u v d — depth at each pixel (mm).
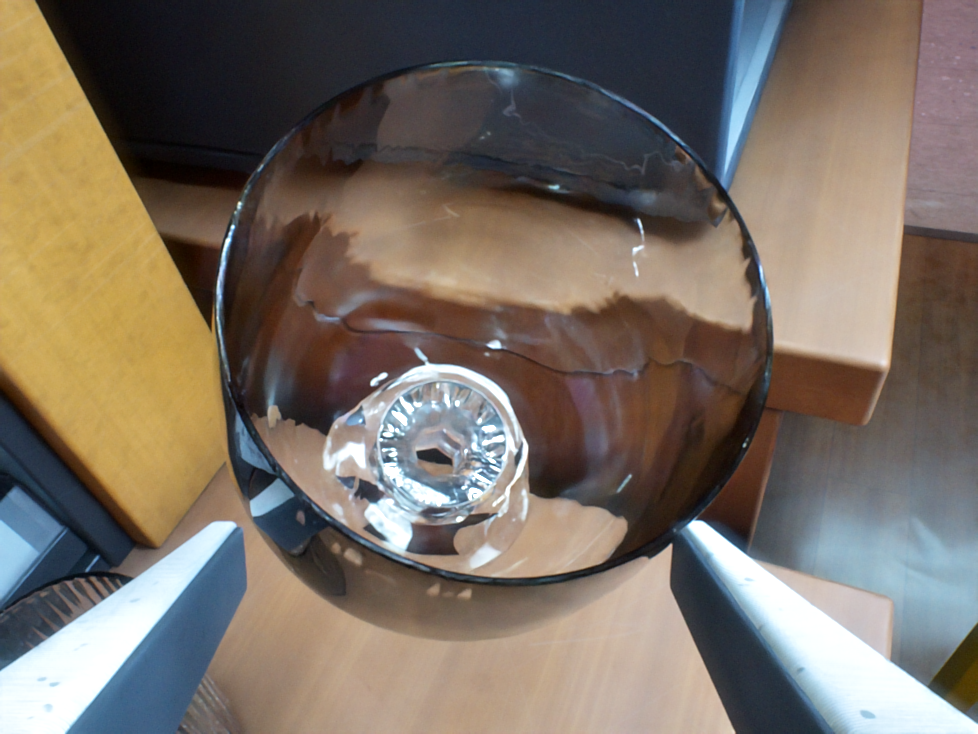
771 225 323
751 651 82
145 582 92
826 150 355
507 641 328
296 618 348
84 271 307
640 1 247
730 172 314
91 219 305
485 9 269
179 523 392
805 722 69
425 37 287
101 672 74
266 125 351
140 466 357
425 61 294
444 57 290
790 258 308
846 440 1317
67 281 301
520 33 271
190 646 91
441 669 323
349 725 312
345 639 338
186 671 90
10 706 67
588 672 315
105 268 316
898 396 1367
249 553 374
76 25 352
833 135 363
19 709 67
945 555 1155
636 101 272
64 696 69
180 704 88
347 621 344
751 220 327
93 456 330
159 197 400
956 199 1717
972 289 1523
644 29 253
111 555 371
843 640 80
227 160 378
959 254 1596
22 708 67
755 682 81
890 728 65
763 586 92
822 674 73
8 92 263
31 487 331
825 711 69
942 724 65
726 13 239
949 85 2041
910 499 1226
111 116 388
